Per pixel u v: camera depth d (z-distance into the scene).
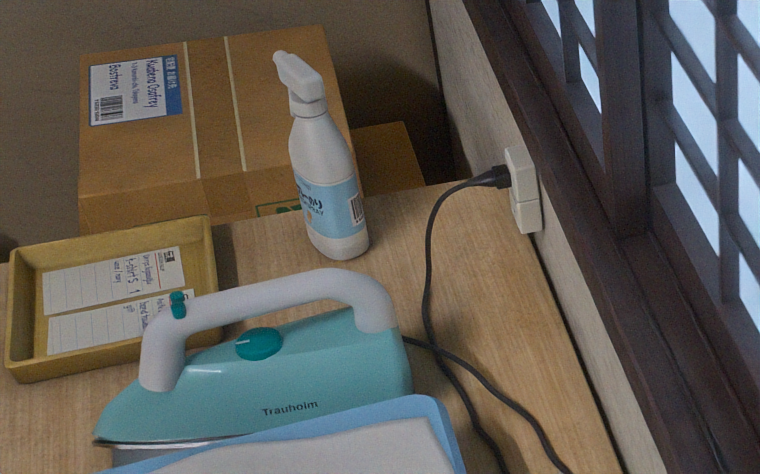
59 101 2.161
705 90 1.130
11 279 1.573
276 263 1.642
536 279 1.618
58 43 2.114
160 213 1.784
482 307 1.580
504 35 1.660
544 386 1.481
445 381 1.488
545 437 1.417
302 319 1.431
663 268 1.323
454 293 1.599
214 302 1.349
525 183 1.548
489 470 1.390
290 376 1.386
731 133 1.082
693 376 1.209
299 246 1.666
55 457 1.412
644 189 1.332
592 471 1.388
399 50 2.283
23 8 2.073
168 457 1.287
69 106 2.170
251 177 1.793
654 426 1.193
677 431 1.159
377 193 2.096
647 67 1.259
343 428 1.311
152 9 2.127
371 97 2.312
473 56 1.876
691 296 1.272
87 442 1.426
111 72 1.961
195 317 1.345
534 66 1.606
